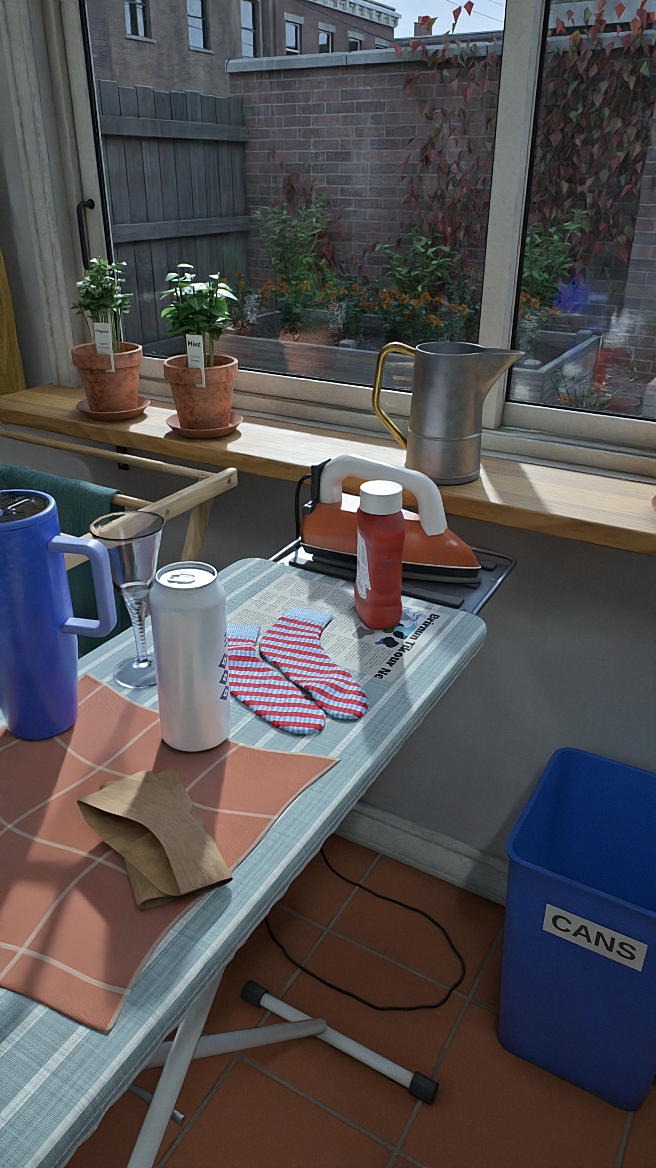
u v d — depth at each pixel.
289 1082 1.371
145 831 0.645
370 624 0.957
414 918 1.672
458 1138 1.292
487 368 1.161
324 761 0.748
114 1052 0.501
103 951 0.564
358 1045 1.399
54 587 0.711
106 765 0.742
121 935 0.577
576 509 1.132
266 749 0.762
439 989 1.527
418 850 1.772
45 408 1.602
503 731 1.549
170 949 0.568
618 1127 1.308
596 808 1.452
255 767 0.740
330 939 1.626
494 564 1.145
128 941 0.572
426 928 1.650
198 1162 1.259
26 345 1.797
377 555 0.916
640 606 1.314
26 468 1.318
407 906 1.693
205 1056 1.044
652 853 1.426
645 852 1.432
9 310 1.734
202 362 1.351
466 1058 1.409
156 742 0.771
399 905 1.702
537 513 1.127
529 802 1.316
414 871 1.785
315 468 1.132
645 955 1.160
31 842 0.657
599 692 1.412
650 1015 1.206
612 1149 1.278
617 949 1.181
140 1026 0.517
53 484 1.271
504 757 1.572
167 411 1.586
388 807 1.787
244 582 1.075
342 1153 1.272
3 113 1.578
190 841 0.616
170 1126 1.307
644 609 1.312
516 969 1.312
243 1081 1.372
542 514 1.124
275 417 1.550
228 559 1.739
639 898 1.472
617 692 1.395
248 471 1.359
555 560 1.358
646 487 1.212
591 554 1.322
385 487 0.921
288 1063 1.400
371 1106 1.336
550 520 1.121
